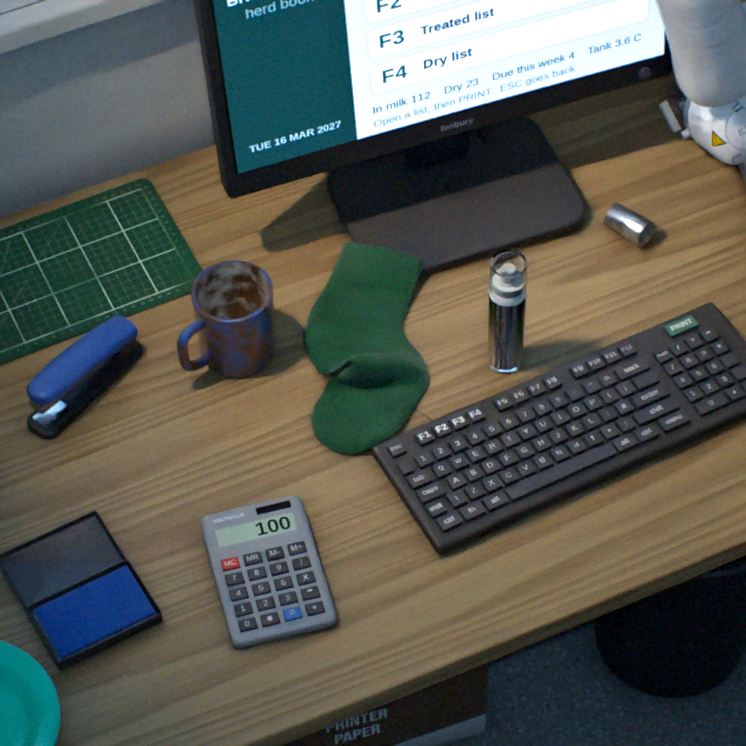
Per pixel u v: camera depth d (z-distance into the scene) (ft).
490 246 7.431
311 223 7.595
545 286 7.378
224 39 6.697
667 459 6.897
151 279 7.440
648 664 8.901
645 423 6.919
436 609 6.564
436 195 7.593
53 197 7.795
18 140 7.516
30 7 7.078
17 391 7.152
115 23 7.313
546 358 7.177
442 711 8.792
